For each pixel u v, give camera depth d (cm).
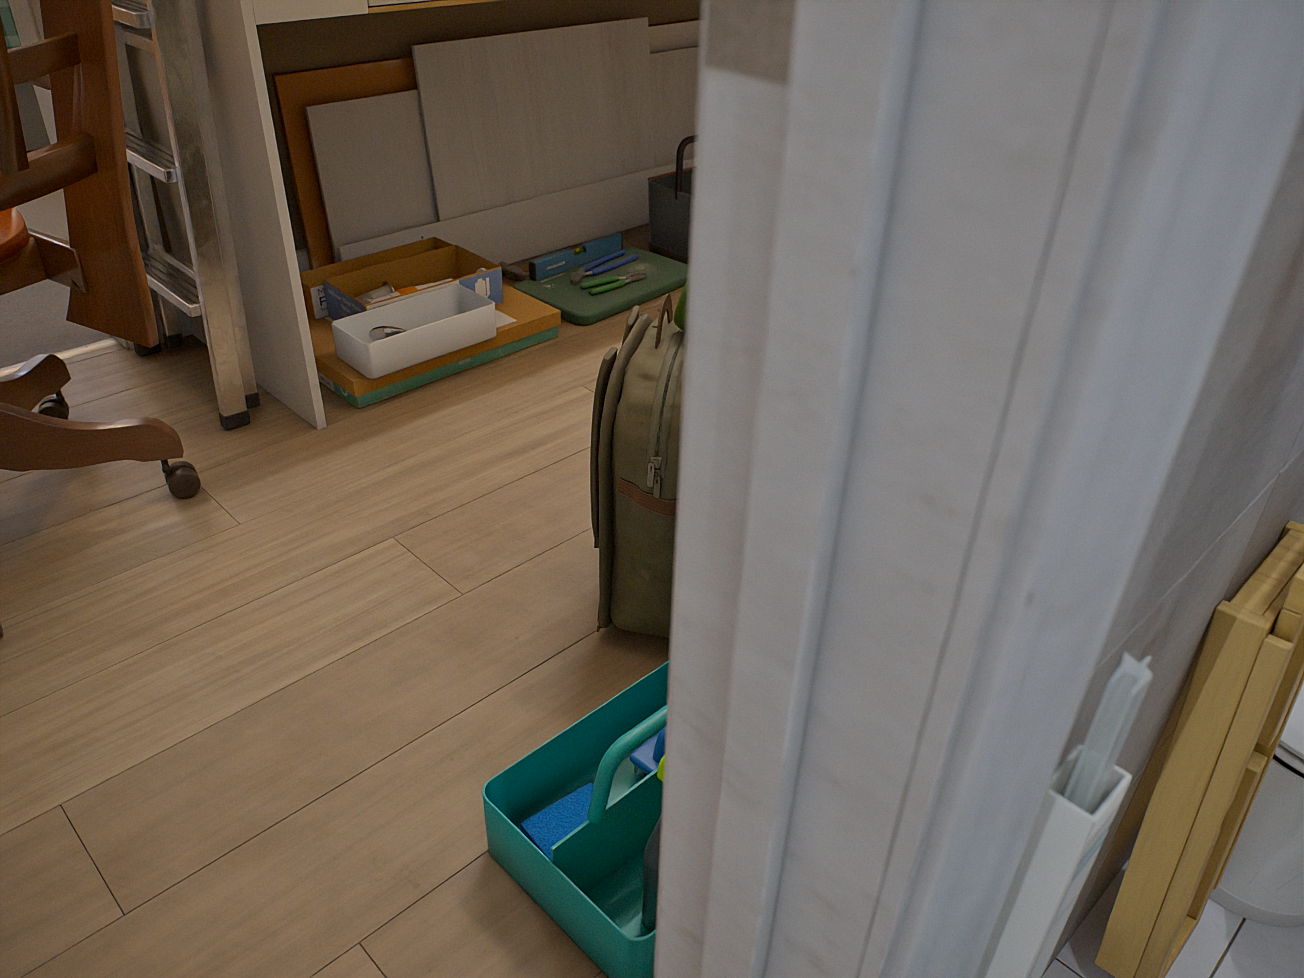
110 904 103.0
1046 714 36.0
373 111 219.7
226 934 100.7
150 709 125.7
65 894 103.8
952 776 35.1
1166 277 25.6
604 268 244.4
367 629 139.4
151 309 142.5
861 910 41.1
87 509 161.1
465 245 245.0
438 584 148.1
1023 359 26.3
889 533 32.1
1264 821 99.7
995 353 26.9
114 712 125.0
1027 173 24.3
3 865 106.3
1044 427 27.2
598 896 105.4
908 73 25.3
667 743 48.5
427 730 124.3
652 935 91.5
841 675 36.4
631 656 136.6
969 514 29.5
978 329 27.0
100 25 119.9
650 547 126.2
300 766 119.0
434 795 116.1
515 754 121.6
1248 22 22.1
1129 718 67.3
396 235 231.4
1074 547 30.5
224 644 136.0
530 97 245.6
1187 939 102.3
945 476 29.6
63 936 99.8
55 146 124.2
